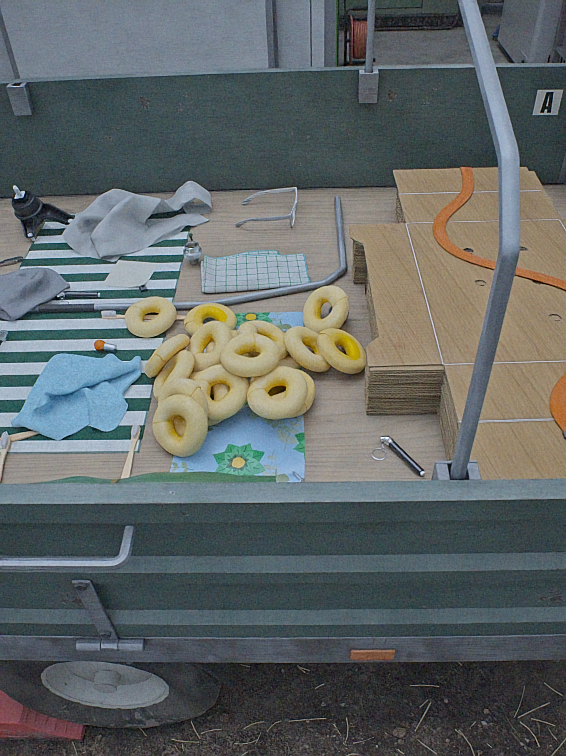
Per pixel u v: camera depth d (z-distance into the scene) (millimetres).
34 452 1105
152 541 724
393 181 1720
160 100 1579
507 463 919
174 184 1734
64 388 1198
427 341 1113
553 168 1685
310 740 1261
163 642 873
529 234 1344
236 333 1232
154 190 1746
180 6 2509
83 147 1664
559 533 704
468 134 1627
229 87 1556
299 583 758
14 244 1592
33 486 671
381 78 1536
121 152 1672
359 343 1242
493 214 1407
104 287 1445
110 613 838
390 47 4204
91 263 1516
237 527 702
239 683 1349
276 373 1105
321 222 1613
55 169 1706
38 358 1280
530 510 652
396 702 1310
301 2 2576
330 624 829
